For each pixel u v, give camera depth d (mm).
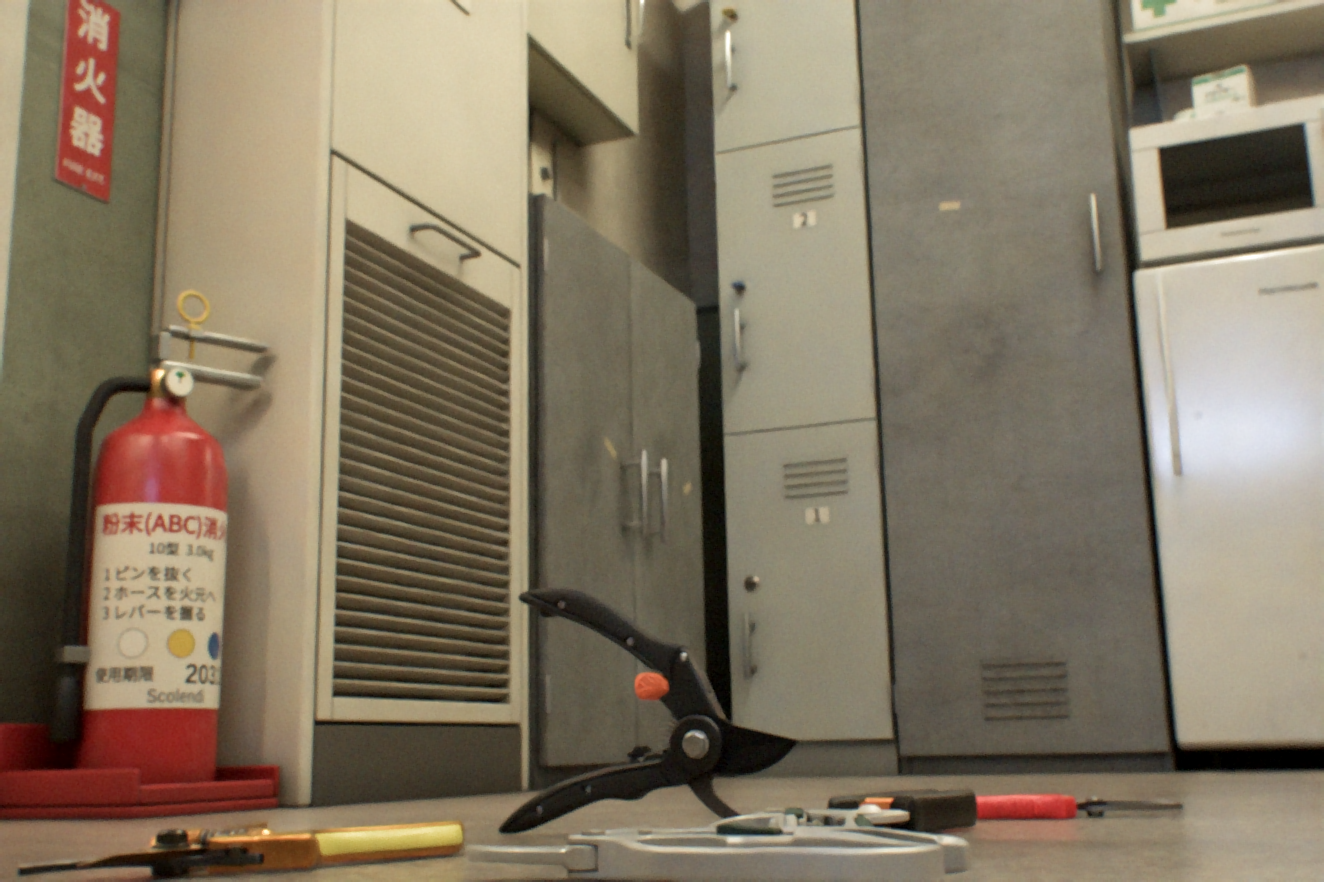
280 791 1500
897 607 2542
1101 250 2516
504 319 2032
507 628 1940
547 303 2125
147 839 956
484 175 1994
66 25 1616
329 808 1465
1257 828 822
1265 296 2378
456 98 1942
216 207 1684
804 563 2624
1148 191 2501
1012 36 2654
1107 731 2367
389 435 1729
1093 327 2497
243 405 1614
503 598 1950
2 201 1471
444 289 1867
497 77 2060
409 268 1816
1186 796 1310
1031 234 2571
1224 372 2381
